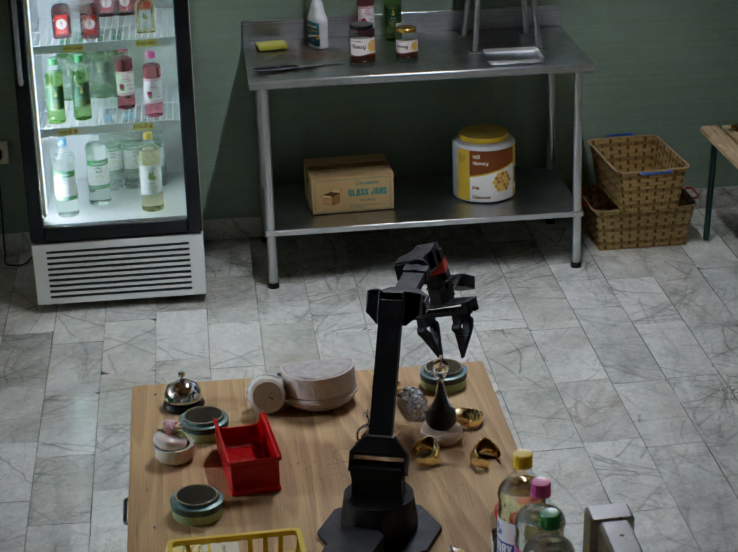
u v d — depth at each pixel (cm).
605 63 649.8
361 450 297.4
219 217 657.2
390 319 300.8
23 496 478.3
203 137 644.3
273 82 581.0
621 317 581.1
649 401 522.0
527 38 624.4
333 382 343.4
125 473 490.1
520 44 616.7
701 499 465.3
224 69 635.1
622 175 618.1
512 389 533.2
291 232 605.7
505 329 575.2
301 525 306.2
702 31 648.7
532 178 648.3
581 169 609.1
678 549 441.7
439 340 340.7
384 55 607.2
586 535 148.9
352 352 562.2
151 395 356.7
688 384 531.7
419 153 655.9
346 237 658.4
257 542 301.1
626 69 651.5
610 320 579.1
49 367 557.8
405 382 359.0
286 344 569.4
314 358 558.8
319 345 568.0
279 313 593.3
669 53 650.8
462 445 332.4
